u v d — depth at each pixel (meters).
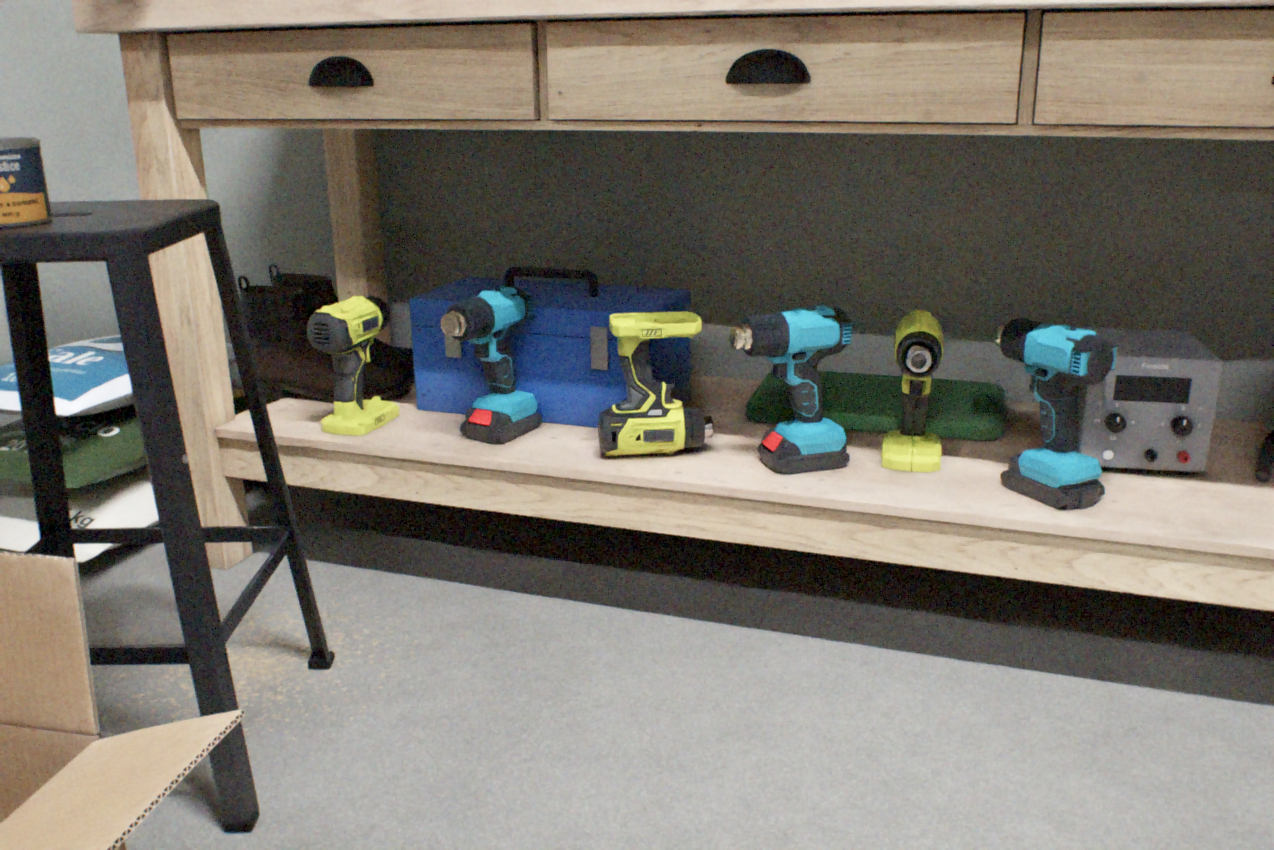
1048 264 1.849
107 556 1.914
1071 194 1.805
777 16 1.396
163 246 1.136
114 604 1.742
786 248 1.987
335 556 1.907
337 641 1.625
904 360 1.546
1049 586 1.767
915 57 1.278
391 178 2.207
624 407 1.606
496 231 2.165
